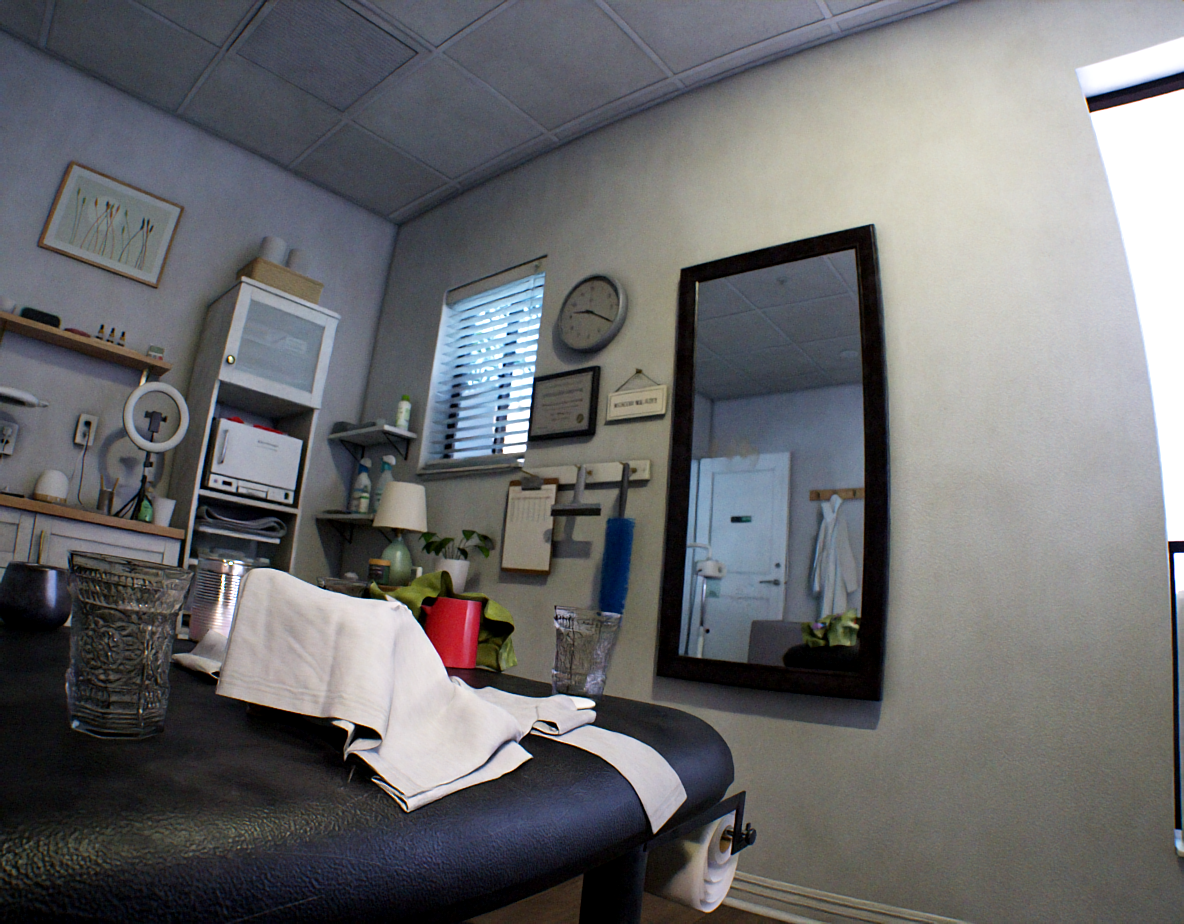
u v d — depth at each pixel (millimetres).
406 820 349
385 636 445
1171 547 1138
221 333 2282
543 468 2221
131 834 236
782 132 1911
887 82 1696
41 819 217
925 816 1243
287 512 2426
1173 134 1286
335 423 2940
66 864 208
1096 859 998
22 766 247
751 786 1530
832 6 1715
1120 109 1379
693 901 764
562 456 2200
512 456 2393
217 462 2175
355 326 3112
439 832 357
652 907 1427
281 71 2148
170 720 371
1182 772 973
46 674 391
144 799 261
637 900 696
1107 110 1401
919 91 1623
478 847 368
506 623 1012
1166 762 968
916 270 1554
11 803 218
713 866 835
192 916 229
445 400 2739
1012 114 1430
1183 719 989
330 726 445
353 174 2878
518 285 2609
